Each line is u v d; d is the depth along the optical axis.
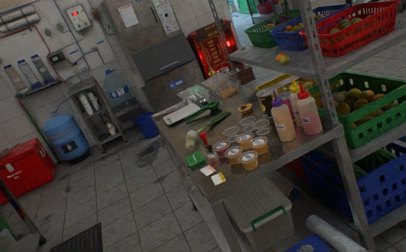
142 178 3.404
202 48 4.878
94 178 3.830
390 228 1.876
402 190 1.784
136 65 4.000
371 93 1.757
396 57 3.720
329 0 5.022
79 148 4.358
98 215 3.094
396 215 1.768
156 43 4.102
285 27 1.969
